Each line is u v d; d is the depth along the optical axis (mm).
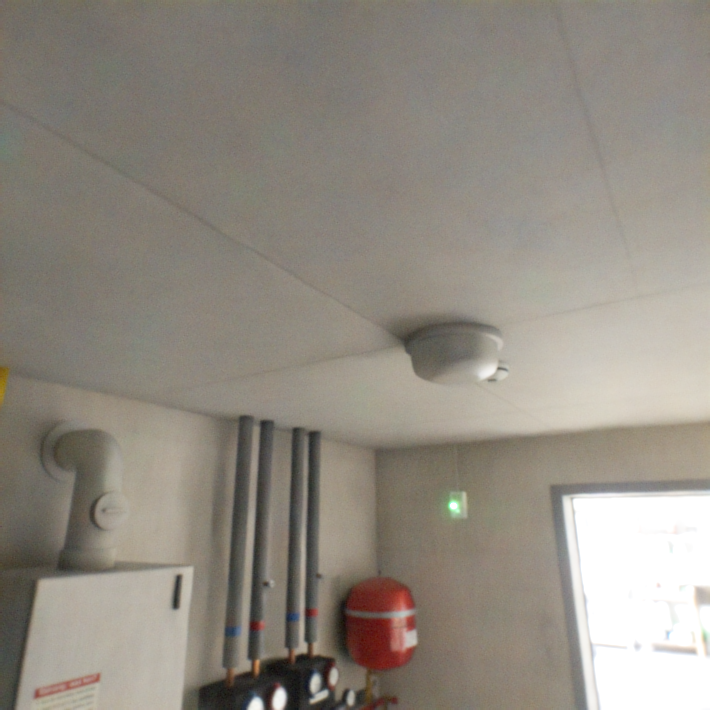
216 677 1911
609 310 1059
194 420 2032
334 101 527
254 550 2028
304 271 886
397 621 2398
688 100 528
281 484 2393
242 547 1933
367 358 1364
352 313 1067
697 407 1986
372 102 529
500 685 2450
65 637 1173
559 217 732
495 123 557
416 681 2664
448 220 737
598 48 469
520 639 2455
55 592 1172
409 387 1665
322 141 583
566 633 2360
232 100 525
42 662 1126
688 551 7998
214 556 1999
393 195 680
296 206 703
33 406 1535
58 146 588
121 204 696
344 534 2742
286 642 2086
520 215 726
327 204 699
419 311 1059
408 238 784
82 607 1216
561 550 2455
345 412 2045
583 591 2521
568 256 840
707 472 2235
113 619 1273
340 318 1093
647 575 8165
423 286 945
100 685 1220
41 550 1485
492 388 1683
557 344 1263
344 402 1872
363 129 565
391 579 2563
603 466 2459
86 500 1413
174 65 484
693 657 7366
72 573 1271
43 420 1552
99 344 1246
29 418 1519
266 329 1154
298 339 1219
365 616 2404
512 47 468
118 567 1431
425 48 468
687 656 7421
